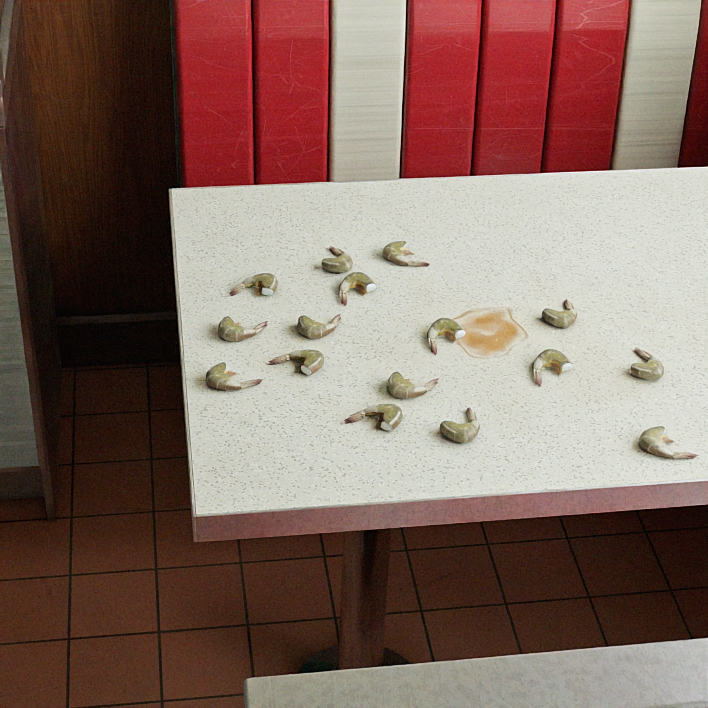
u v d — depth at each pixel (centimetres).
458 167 269.5
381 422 171.8
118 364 305.8
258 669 239.3
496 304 194.1
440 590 255.4
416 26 253.8
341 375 180.2
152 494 273.3
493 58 258.9
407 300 194.1
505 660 103.3
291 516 160.4
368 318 190.4
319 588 254.8
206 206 212.4
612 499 165.9
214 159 261.6
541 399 177.5
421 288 196.6
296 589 254.4
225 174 263.5
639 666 103.2
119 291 296.6
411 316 191.1
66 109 270.8
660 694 101.2
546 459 168.3
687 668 103.2
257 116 258.7
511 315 192.0
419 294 195.4
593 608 253.0
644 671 102.8
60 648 241.5
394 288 196.4
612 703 100.4
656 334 189.6
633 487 165.2
